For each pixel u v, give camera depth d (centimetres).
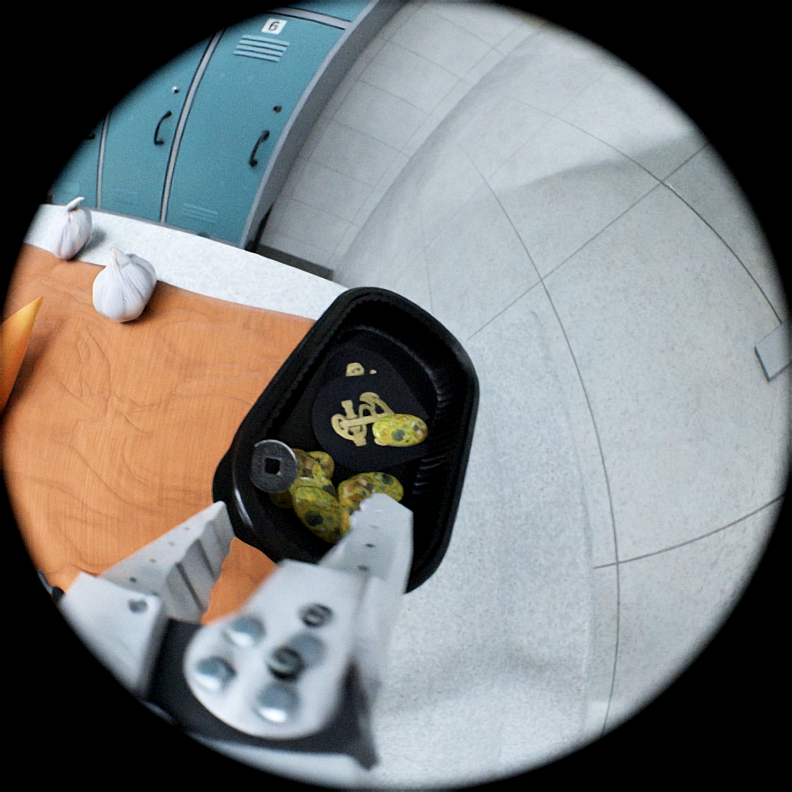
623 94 19.3
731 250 11.7
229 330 20.1
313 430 20.6
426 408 27.1
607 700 10.4
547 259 31.9
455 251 50.9
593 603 16.6
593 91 24.5
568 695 12.6
